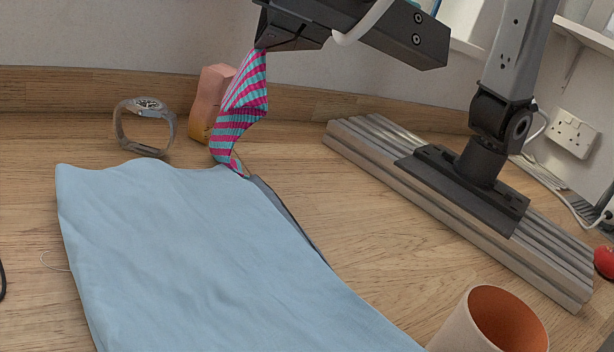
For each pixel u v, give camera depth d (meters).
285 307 0.285
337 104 0.713
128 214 0.320
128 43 0.489
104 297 0.239
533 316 0.285
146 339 0.224
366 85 0.747
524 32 0.416
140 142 0.474
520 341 0.293
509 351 0.302
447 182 0.546
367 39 0.241
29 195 0.331
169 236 0.305
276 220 0.375
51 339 0.228
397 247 0.454
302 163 0.560
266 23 0.379
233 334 0.244
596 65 0.851
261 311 0.258
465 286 0.427
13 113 0.435
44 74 0.434
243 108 0.431
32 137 0.408
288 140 0.611
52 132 0.430
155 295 0.263
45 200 0.334
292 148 0.591
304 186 0.507
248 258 0.326
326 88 0.705
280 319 0.260
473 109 0.517
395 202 0.547
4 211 0.303
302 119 0.693
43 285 0.260
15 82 0.419
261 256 0.334
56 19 0.421
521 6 0.409
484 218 0.485
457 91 0.898
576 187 0.922
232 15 0.541
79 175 0.335
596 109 0.863
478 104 0.508
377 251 0.436
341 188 0.533
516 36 0.428
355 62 0.702
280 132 0.628
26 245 0.283
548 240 0.508
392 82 0.776
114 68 0.499
